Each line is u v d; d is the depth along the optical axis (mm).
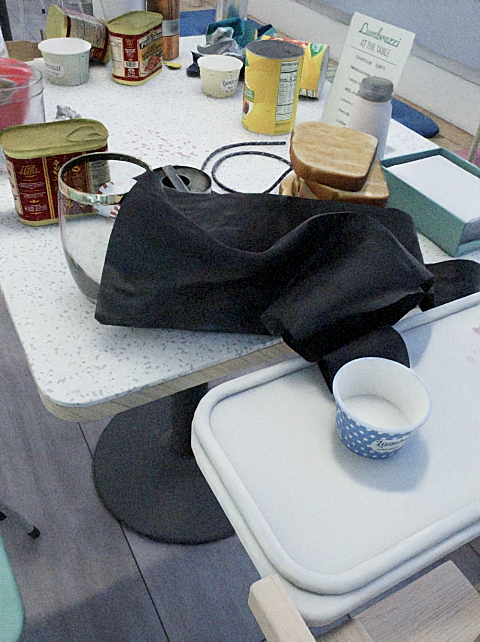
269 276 472
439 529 321
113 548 1105
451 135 1577
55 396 420
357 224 448
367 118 664
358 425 342
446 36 1535
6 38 1912
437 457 366
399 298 414
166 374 444
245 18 1040
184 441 1176
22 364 1447
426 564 316
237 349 469
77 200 410
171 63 972
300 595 295
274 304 428
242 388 395
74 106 820
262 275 465
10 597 580
